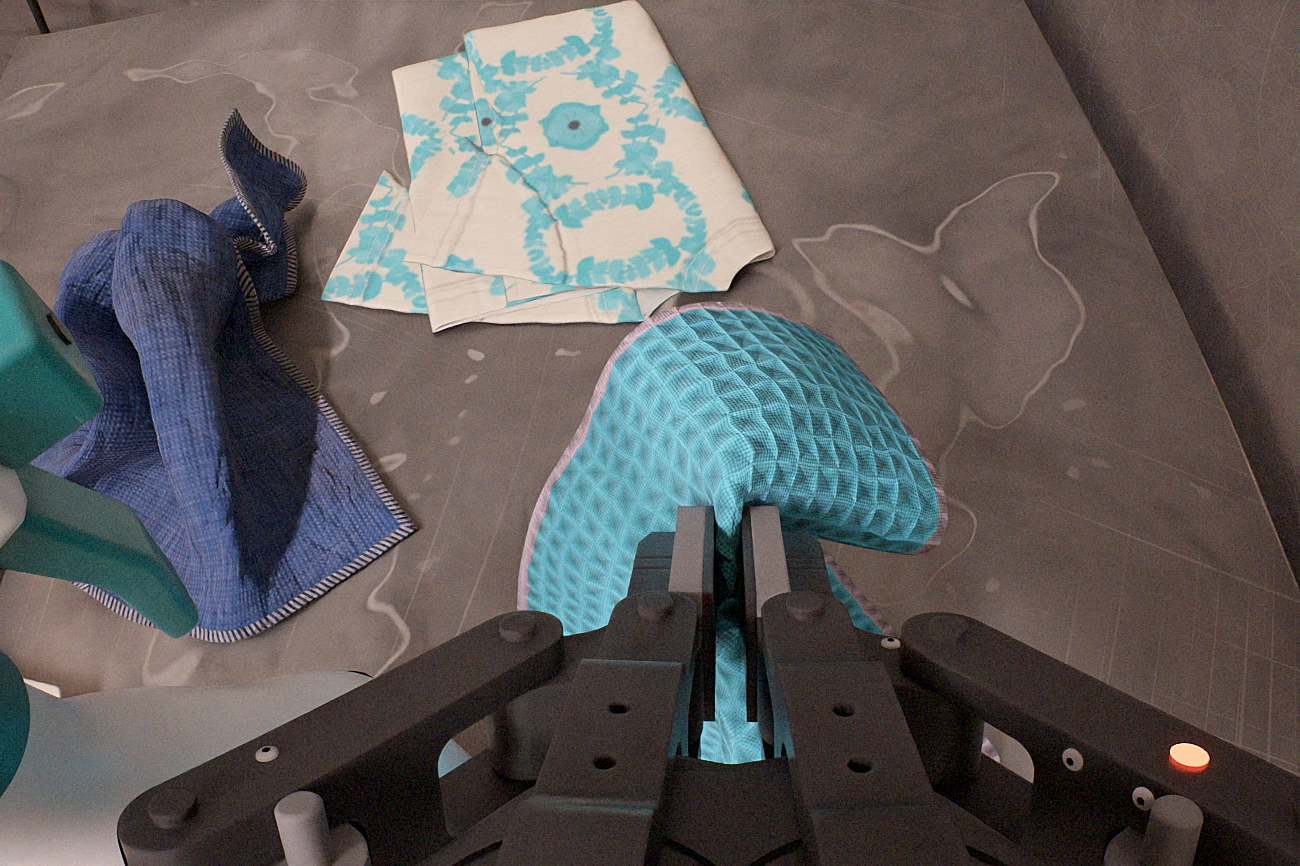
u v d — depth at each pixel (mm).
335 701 108
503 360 410
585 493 202
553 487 210
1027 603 340
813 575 146
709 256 424
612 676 103
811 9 529
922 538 195
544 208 445
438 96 498
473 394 402
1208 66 375
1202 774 87
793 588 142
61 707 143
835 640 118
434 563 361
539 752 121
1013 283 418
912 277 422
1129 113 450
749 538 151
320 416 395
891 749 88
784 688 99
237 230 441
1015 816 111
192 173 486
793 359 190
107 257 380
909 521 191
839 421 184
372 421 397
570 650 127
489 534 366
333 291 433
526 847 74
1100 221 434
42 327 91
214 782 93
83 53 556
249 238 440
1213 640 327
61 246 465
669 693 99
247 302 406
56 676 342
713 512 162
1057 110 476
